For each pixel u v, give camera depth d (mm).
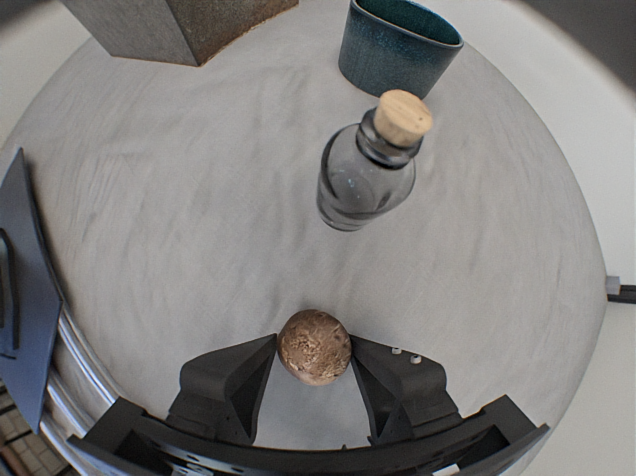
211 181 137
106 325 116
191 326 129
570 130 155
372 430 76
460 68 175
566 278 173
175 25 78
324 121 148
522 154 173
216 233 135
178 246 132
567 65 91
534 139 183
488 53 180
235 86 144
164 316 127
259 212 139
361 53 111
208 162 138
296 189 142
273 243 139
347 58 126
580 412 137
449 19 169
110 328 117
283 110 146
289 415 130
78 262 115
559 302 168
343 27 162
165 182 133
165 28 80
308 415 131
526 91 181
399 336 142
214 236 135
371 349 97
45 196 107
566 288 172
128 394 111
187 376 53
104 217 123
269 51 150
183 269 131
